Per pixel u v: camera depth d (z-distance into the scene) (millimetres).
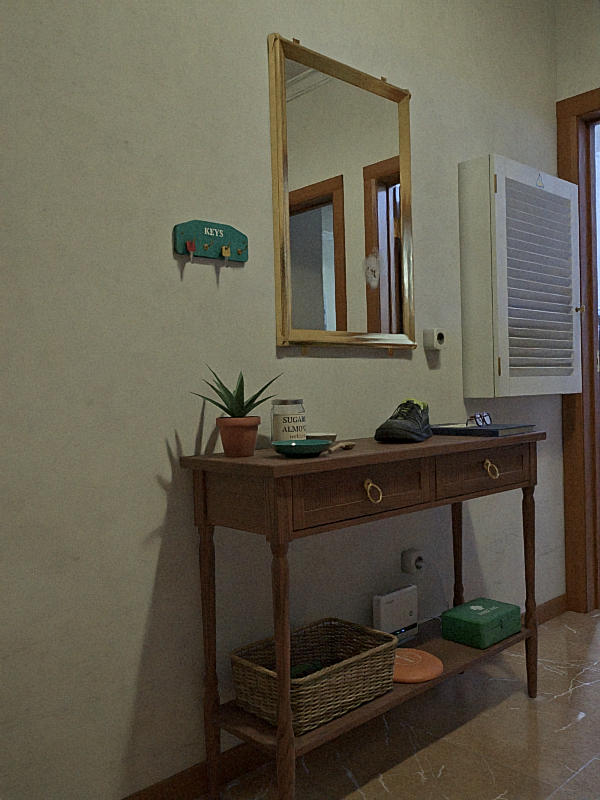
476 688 2169
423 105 2245
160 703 1576
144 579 1549
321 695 1512
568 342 2619
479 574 2458
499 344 2291
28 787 1372
